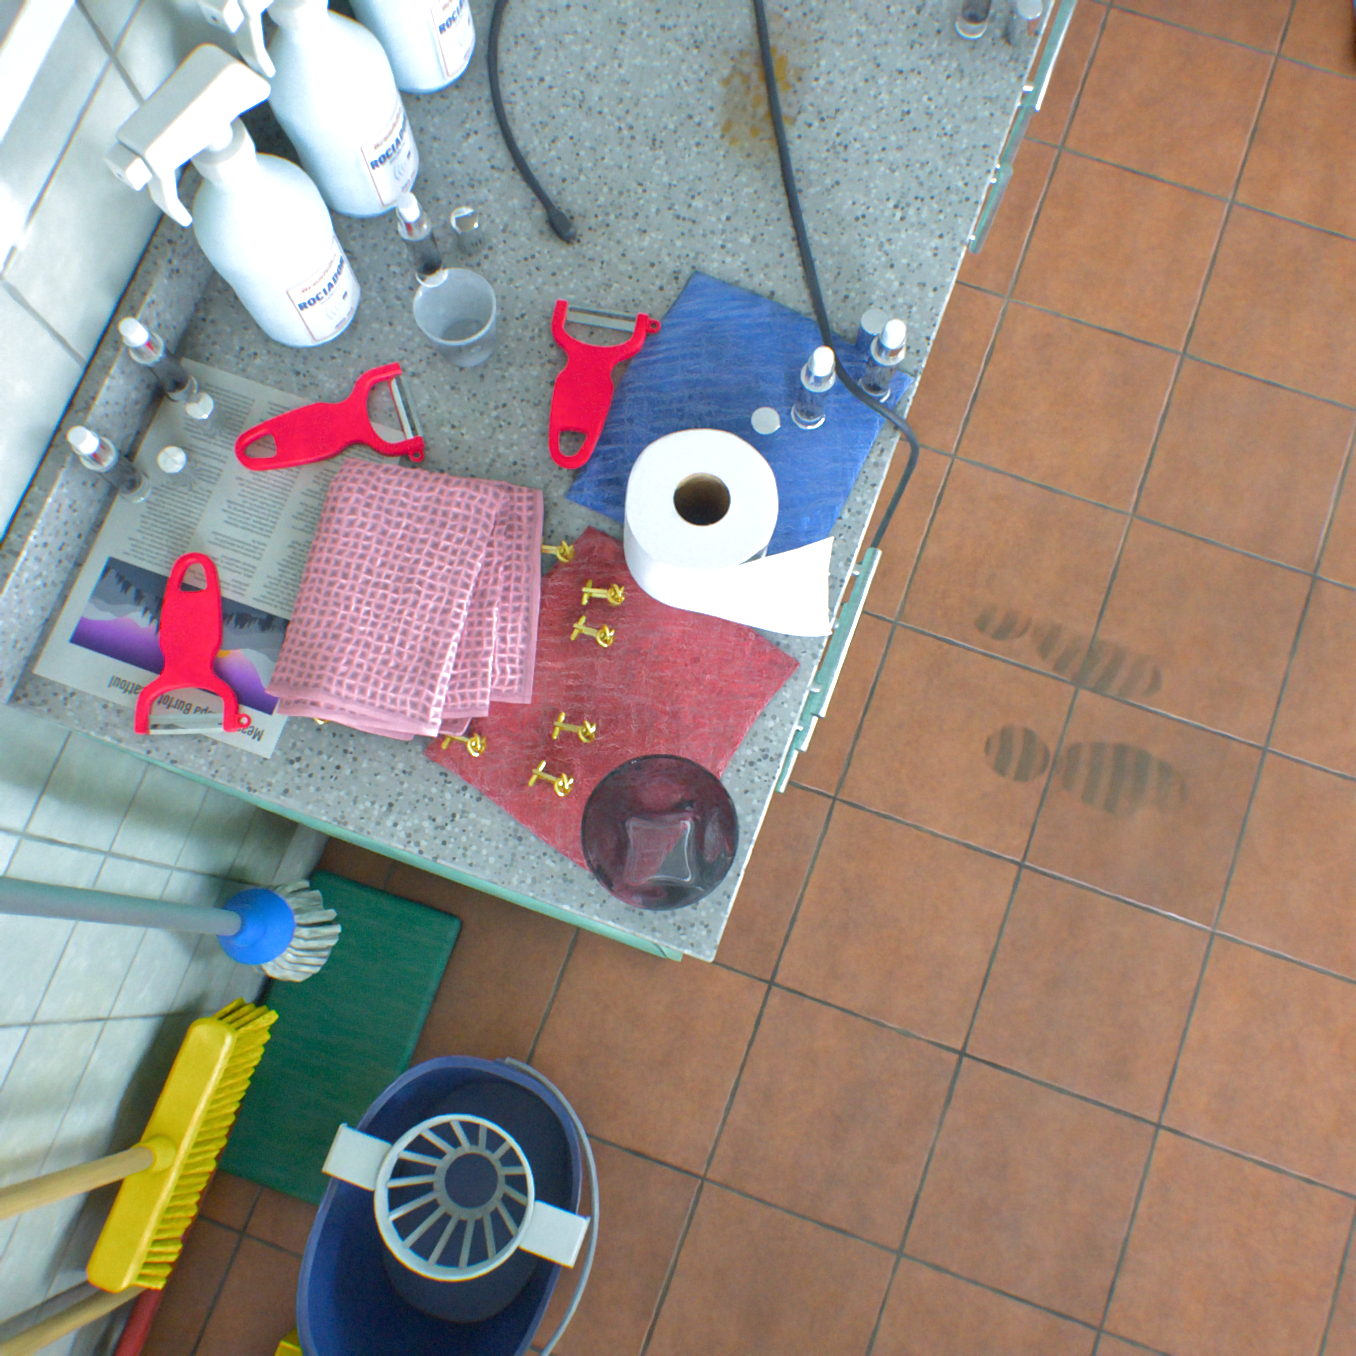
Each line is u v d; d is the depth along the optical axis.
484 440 0.916
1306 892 1.718
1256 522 1.820
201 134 0.726
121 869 1.176
